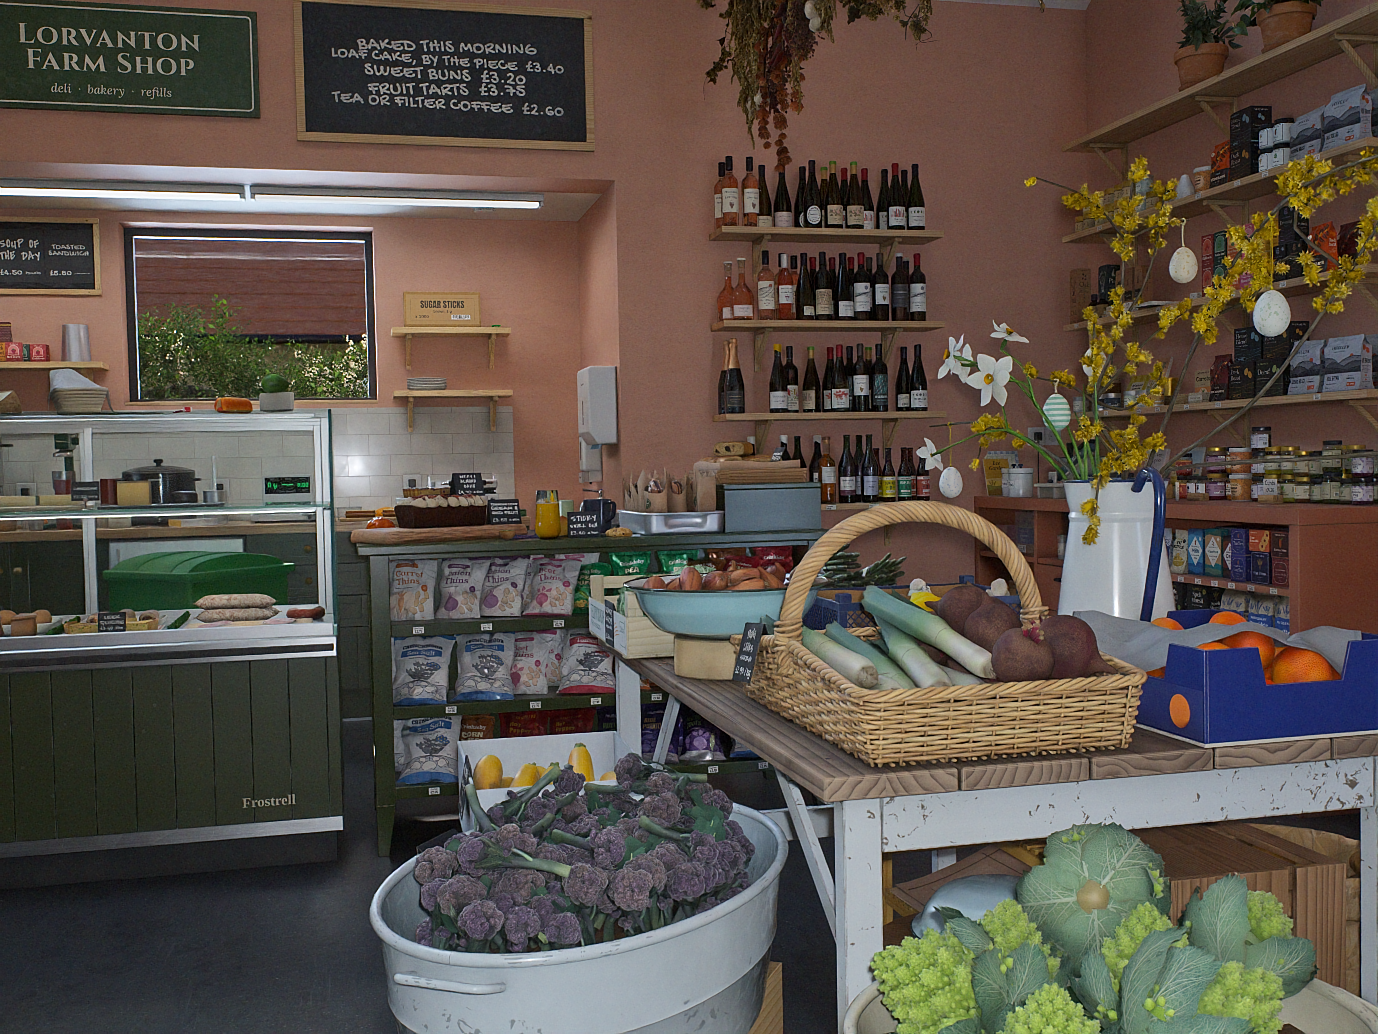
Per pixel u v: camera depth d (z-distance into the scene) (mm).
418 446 6644
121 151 5361
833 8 4390
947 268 6215
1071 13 6324
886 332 6080
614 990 1497
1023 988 1423
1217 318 5450
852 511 6141
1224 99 5270
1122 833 1547
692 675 2372
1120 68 6074
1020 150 6284
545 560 4234
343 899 3576
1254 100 5192
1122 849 1520
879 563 3000
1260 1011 1212
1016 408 6319
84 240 6250
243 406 4277
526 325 6761
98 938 3315
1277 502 4615
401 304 6612
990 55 6233
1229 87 5139
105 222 6282
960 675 1802
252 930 3349
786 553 4459
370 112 5570
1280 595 4516
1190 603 4759
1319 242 4581
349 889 3660
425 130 5625
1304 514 4137
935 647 2016
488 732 4173
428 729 4115
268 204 6221
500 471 6743
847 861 1648
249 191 5810
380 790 3953
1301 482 4786
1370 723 1794
